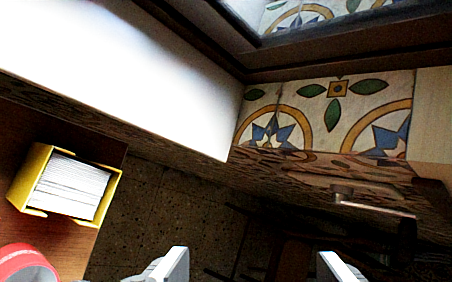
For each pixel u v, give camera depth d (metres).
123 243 1.399
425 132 0.344
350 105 0.417
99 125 0.757
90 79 0.359
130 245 1.425
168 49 0.438
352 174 0.506
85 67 0.354
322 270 0.122
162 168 1.540
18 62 0.306
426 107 0.352
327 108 0.440
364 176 0.496
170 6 0.410
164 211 1.558
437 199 0.456
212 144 0.509
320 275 0.125
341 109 0.424
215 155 0.515
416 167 0.364
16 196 0.410
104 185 0.470
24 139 0.463
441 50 0.328
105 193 0.473
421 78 0.367
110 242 1.353
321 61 0.427
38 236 0.482
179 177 1.620
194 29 0.442
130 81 0.397
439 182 0.387
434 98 0.350
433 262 2.949
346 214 1.435
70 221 0.517
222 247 1.883
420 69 0.371
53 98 0.568
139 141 0.854
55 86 0.332
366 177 0.499
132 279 0.094
